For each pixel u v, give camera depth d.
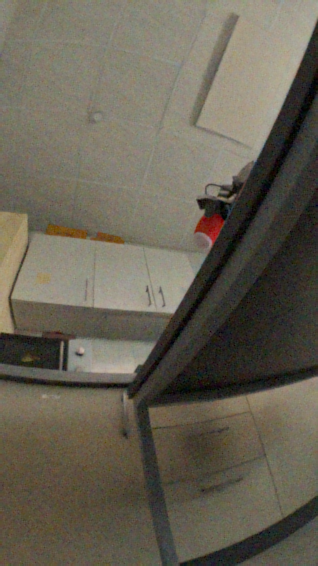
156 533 0.317
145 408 0.568
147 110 1.670
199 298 0.338
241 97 1.607
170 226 2.536
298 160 0.186
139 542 0.386
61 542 0.326
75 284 1.464
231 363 0.542
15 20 0.829
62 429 0.630
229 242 0.277
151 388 0.485
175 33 1.190
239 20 1.056
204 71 1.456
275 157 0.205
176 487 0.568
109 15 1.008
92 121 1.662
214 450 0.701
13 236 1.249
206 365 0.519
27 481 0.455
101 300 1.433
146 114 1.694
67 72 1.317
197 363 0.501
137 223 2.446
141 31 1.155
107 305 1.418
